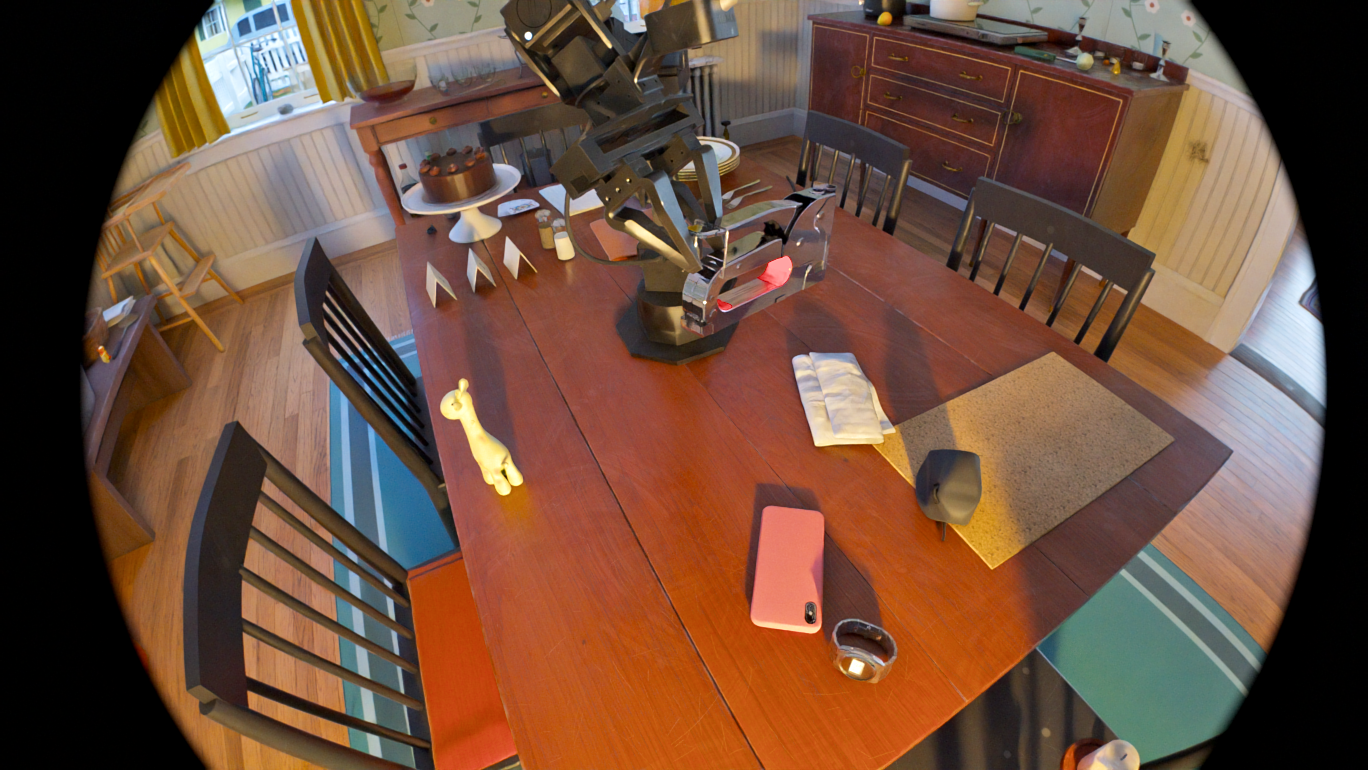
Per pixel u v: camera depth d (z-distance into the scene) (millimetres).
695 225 401
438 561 949
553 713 497
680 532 641
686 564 609
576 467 724
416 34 2524
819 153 1465
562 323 976
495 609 579
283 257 2789
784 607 556
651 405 805
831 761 454
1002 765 663
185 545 1517
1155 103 1650
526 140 3115
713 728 482
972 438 719
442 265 1172
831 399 753
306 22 2207
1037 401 763
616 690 511
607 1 368
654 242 390
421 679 793
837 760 454
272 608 1363
